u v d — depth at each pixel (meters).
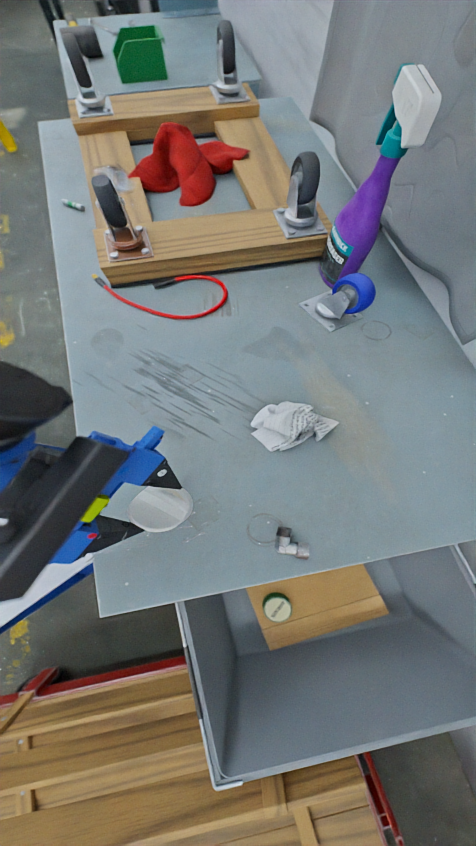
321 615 0.705
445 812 0.887
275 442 0.405
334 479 0.405
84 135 0.633
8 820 0.495
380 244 0.560
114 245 0.466
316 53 0.605
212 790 0.484
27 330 1.500
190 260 0.491
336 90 0.503
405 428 0.431
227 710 0.549
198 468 0.410
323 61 0.486
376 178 0.354
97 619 1.061
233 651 0.695
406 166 0.400
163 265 0.491
